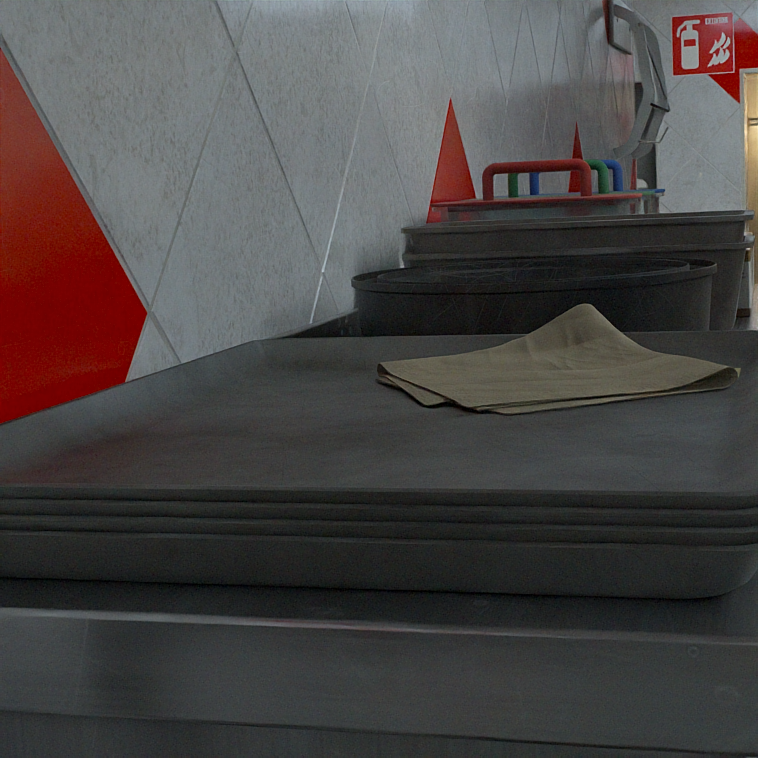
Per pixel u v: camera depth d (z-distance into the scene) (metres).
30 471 0.560
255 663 0.419
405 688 0.407
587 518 0.403
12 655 0.441
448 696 0.404
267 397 0.727
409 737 0.429
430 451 0.562
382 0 1.179
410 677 0.406
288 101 0.957
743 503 0.392
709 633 0.384
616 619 0.399
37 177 0.639
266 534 0.431
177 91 0.785
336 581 0.436
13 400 0.618
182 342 0.789
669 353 0.777
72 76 0.671
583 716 0.394
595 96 2.438
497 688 0.400
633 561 0.402
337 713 0.414
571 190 2.167
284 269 0.947
